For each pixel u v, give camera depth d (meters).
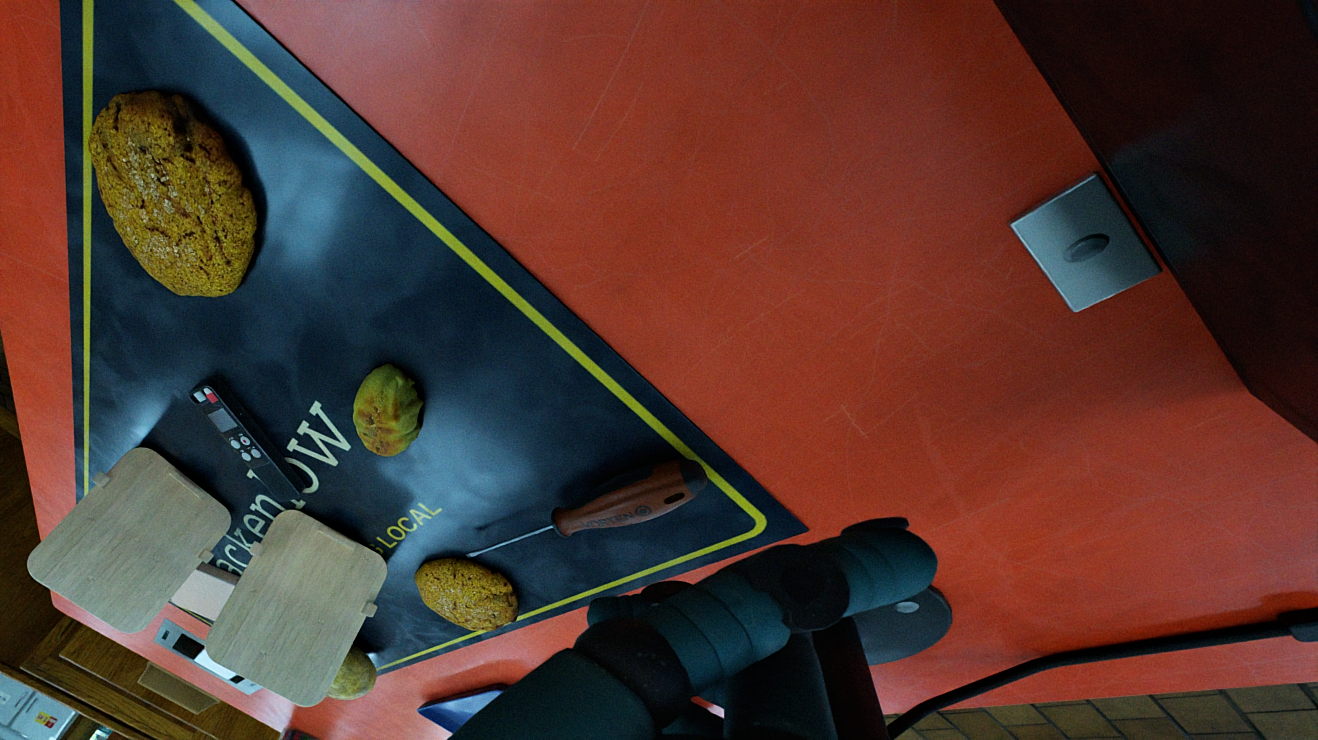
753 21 0.132
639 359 0.207
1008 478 0.191
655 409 0.220
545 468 0.266
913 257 0.155
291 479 0.343
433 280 0.212
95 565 0.371
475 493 0.299
